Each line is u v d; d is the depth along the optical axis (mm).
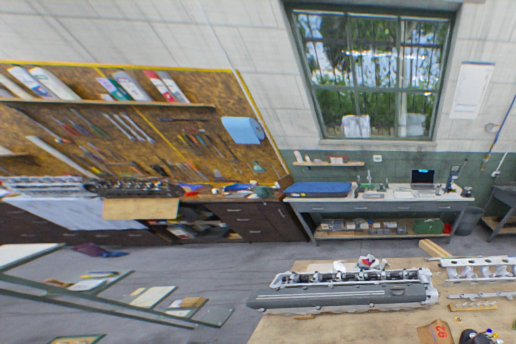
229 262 2101
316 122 1701
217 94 1449
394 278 712
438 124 1744
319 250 2334
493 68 1422
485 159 2022
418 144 1866
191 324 1454
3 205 1697
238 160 1882
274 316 697
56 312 1519
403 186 2154
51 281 805
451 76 1450
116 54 1254
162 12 1122
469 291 823
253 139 1598
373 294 559
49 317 1480
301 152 1882
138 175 1974
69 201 1664
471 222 2441
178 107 1503
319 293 556
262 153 1853
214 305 1607
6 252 691
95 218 1858
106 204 1664
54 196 1666
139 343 1323
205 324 1314
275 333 641
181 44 1233
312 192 1691
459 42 1298
